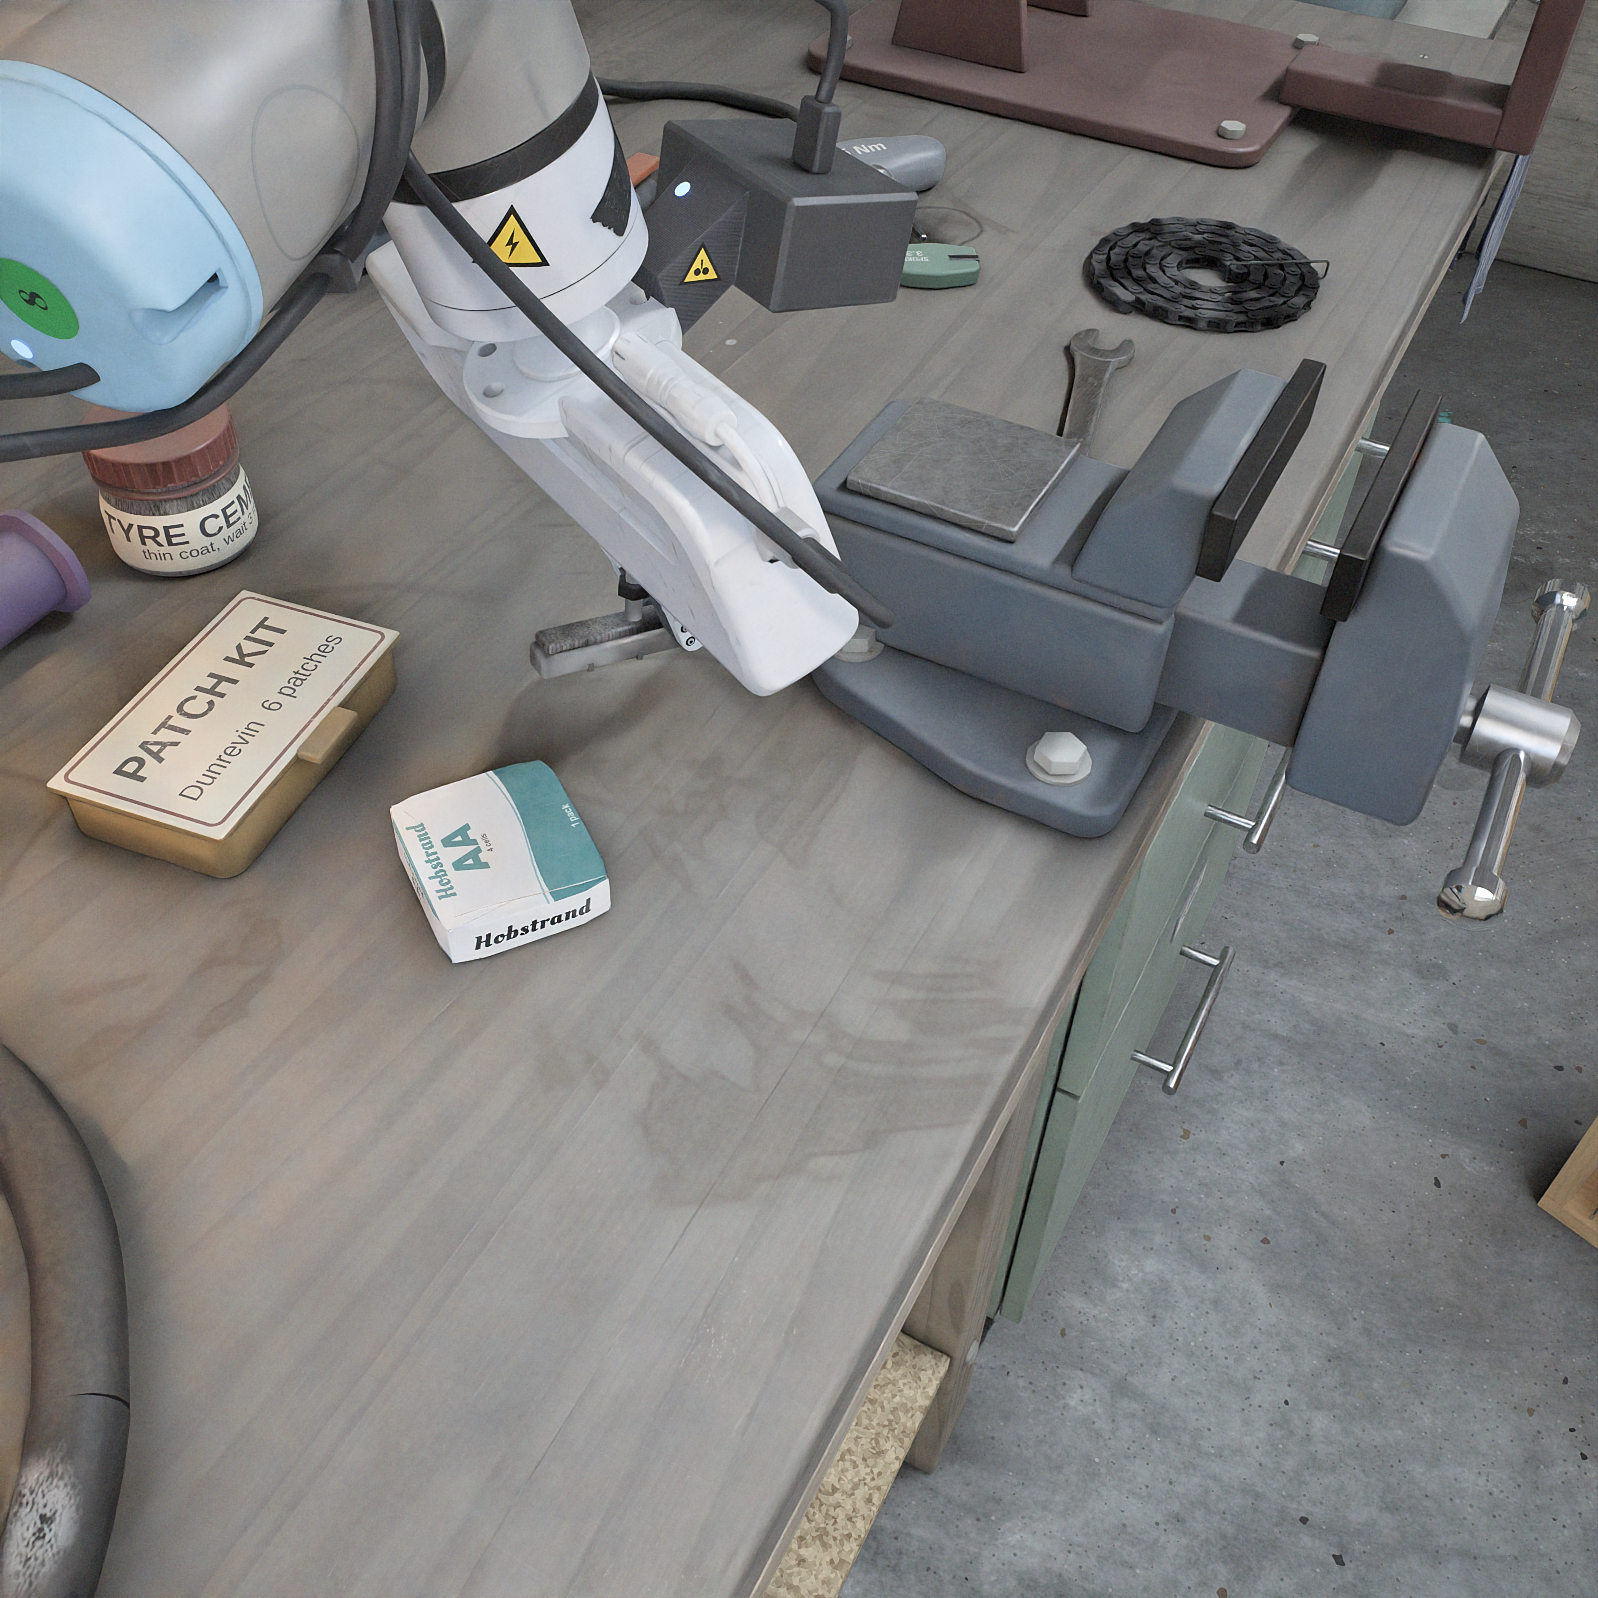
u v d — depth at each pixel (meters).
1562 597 0.546
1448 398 2.467
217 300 0.290
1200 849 1.188
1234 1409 1.311
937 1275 1.059
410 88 0.309
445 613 0.595
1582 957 1.669
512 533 0.632
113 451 0.570
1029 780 0.520
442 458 0.669
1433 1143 1.500
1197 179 0.887
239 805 0.487
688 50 1.001
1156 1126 1.505
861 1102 0.446
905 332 0.756
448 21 0.330
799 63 0.991
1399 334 0.774
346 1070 0.449
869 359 0.737
